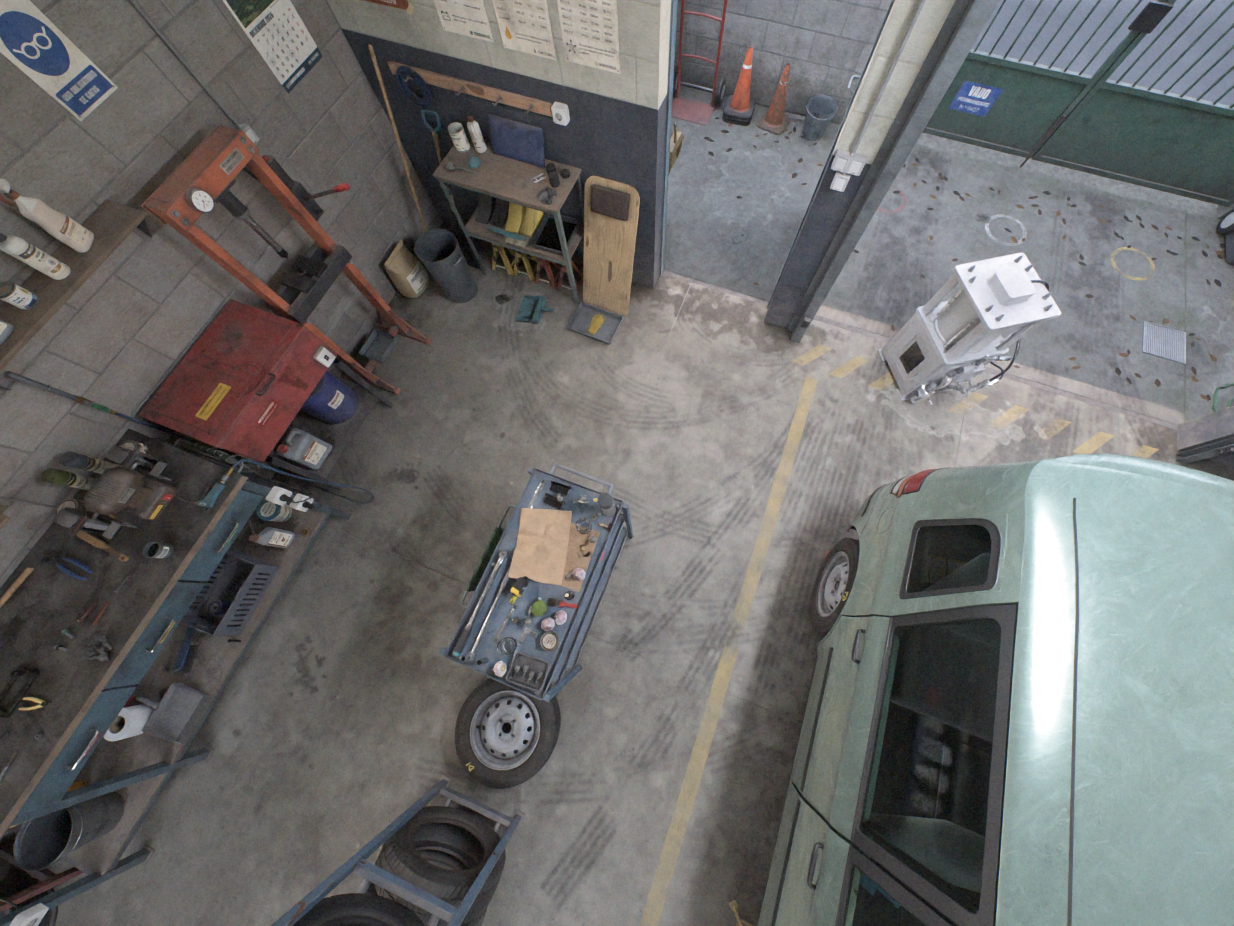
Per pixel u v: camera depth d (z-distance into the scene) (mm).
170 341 2200
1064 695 1232
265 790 2430
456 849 2263
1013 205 3681
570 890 2280
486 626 1844
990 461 2983
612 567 2661
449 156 2735
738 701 2545
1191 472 1492
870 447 3023
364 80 2660
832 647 2106
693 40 3826
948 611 1543
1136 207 3661
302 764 2467
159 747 2300
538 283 3470
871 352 3256
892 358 3127
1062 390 3143
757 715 2522
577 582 1906
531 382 3205
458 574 2784
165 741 2308
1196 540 1387
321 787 2432
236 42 2047
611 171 2637
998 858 1141
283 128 2346
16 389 1776
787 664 2603
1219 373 3174
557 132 2534
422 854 2177
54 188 1692
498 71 2335
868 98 1858
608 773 2440
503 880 2295
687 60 3979
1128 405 3103
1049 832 1124
